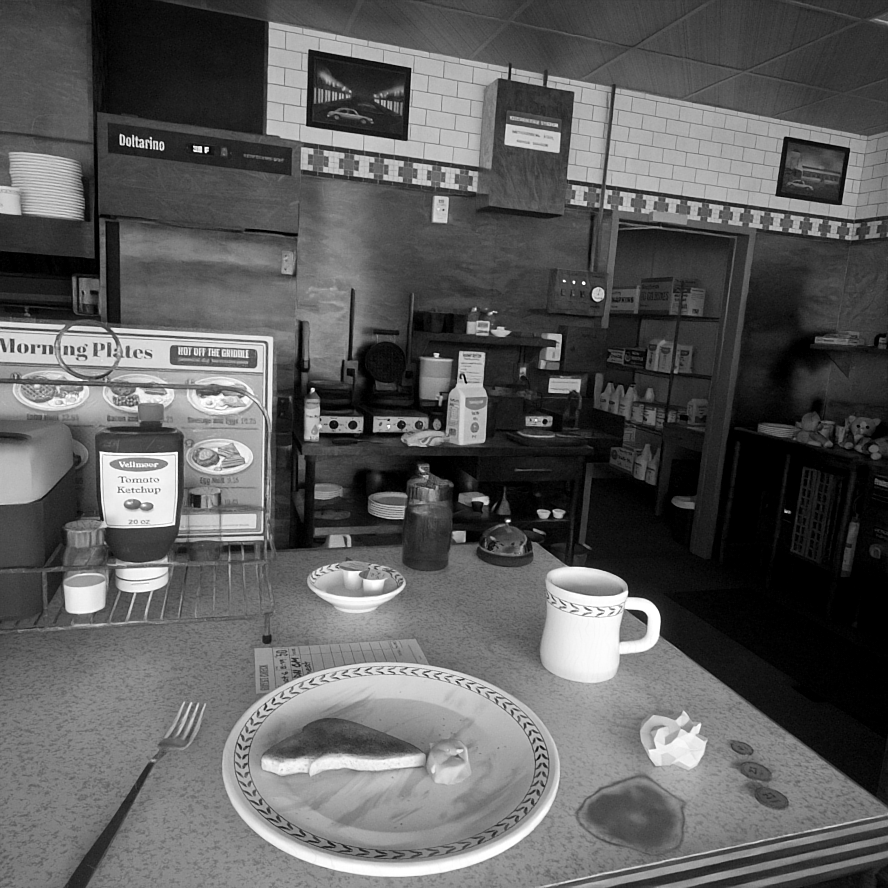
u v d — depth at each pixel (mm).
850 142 4335
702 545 4611
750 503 4620
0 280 2739
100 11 2861
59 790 498
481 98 3593
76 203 2626
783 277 4368
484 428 3224
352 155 3451
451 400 3153
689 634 3421
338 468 3722
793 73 3434
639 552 4633
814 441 3954
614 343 6619
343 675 641
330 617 808
